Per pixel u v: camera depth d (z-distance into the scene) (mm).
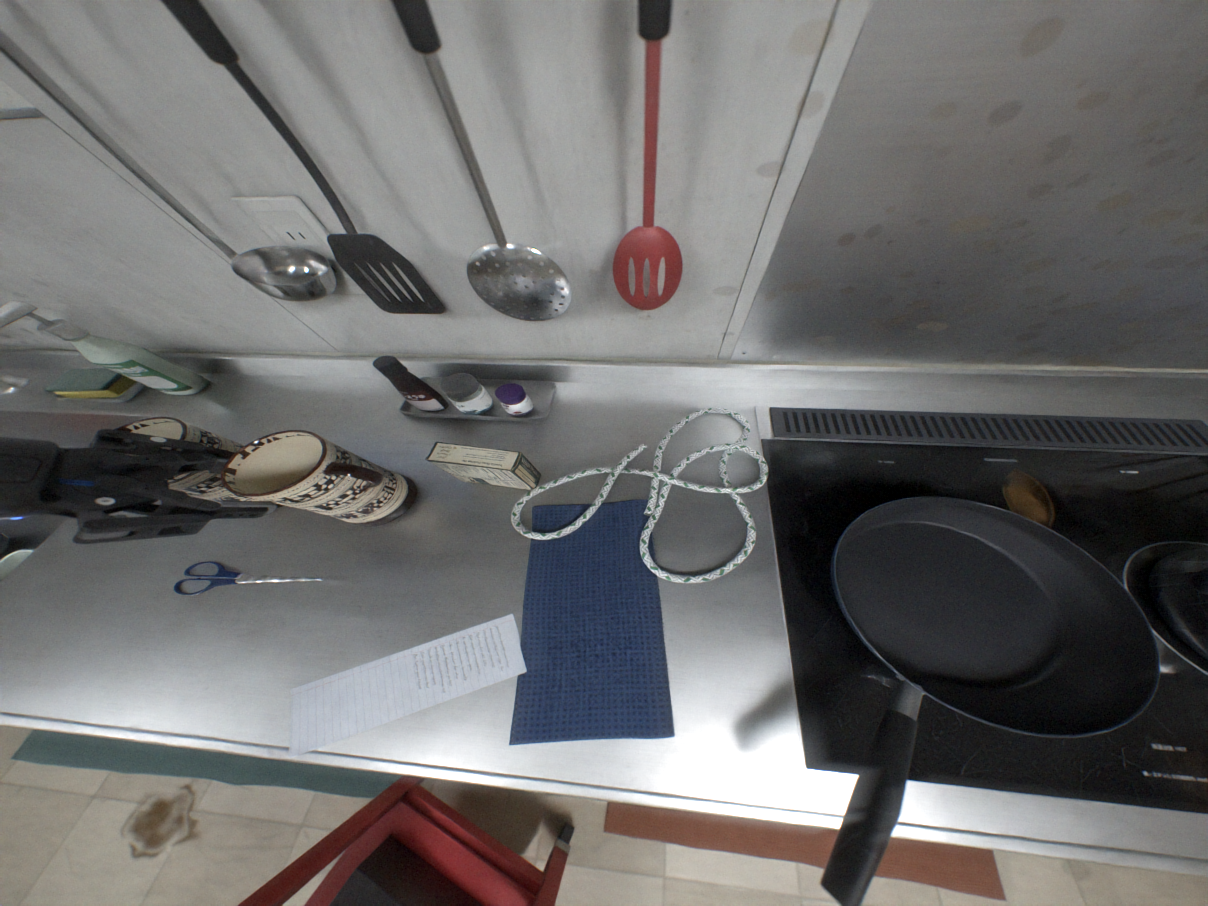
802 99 245
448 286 425
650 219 278
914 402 518
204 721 338
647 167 245
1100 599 330
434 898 627
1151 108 236
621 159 287
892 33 213
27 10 231
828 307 413
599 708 325
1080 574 342
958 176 280
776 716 320
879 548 393
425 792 769
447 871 679
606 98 252
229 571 417
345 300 459
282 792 911
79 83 265
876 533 403
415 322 489
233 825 880
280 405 576
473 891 663
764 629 360
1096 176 274
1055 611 350
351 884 610
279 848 854
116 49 246
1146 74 222
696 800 291
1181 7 197
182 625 388
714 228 335
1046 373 476
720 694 331
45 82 228
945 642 340
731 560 394
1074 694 298
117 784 935
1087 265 342
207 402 588
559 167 295
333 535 441
